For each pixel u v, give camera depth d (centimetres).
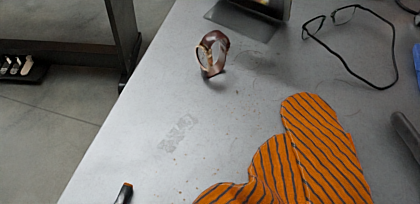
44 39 185.4
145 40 186.8
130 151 42.2
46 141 143.4
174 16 60.1
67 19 197.1
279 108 47.2
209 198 37.7
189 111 46.5
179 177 40.1
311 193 37.6
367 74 52.0
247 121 45.6
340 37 57.5
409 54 55.3
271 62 53.1
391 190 39.6
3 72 158.2
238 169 41.0
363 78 49.8
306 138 42.3
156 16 200.9
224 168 41.0
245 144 43.3
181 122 45.2
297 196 38.1
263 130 44.7
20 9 202.9
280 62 53.2
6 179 131.5
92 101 158.1
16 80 165.4
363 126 45.6
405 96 49.3
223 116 46.1
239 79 50.6
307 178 38.7
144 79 50.1
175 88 49.1
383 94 49.4
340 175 39.1
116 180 39.7
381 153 42.9
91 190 38.8
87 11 202.4
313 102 47.0
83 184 39.2
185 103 47.4
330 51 49.4
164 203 38.0
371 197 38.3
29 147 141.3
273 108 47.2
